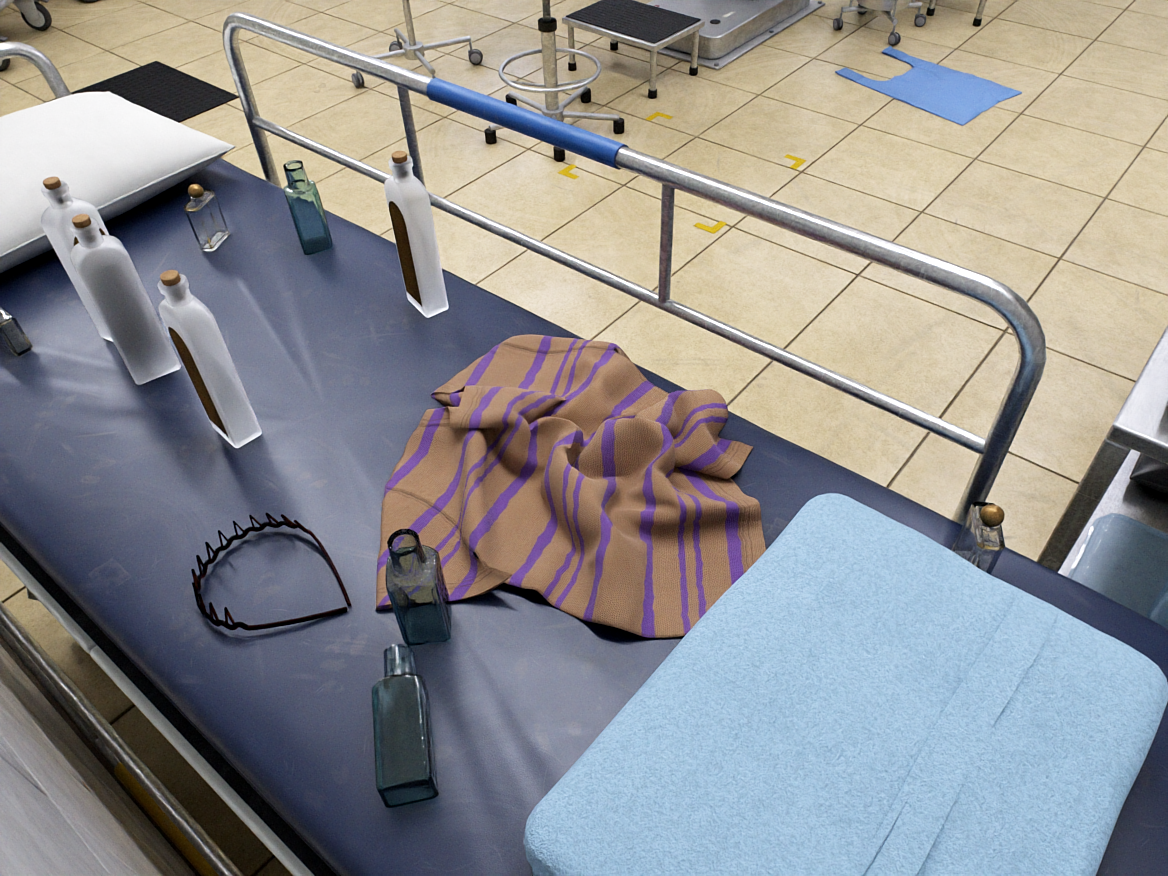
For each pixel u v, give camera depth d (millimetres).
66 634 1701
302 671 730
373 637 749
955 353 2220
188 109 3336
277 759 677
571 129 922
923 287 2421
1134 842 617
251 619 767
